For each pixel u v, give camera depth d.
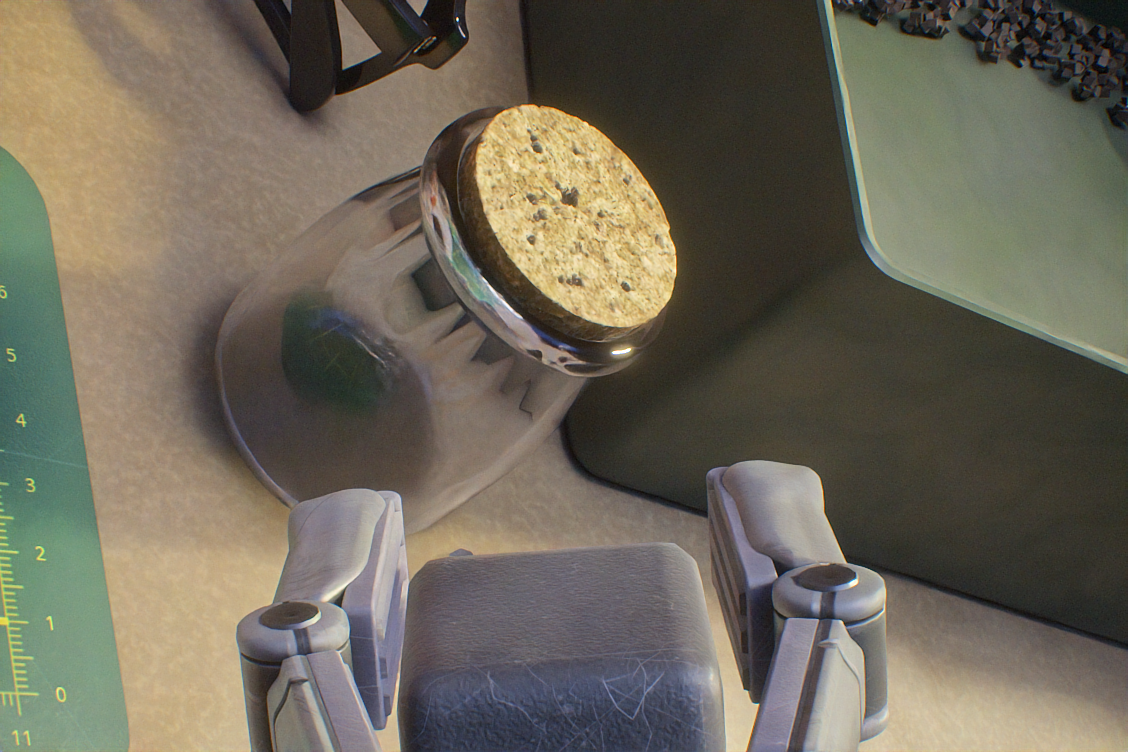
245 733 0.423
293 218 0.489
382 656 0.263
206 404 0.452
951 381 0.484
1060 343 0.475
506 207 0.405
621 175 0.428
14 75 0.459
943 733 0.544
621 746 0.170
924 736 0.539
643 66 0.520
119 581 0.421
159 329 0.453
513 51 0.559
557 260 0.407
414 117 0.526
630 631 0.175
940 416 0.496
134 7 0.488
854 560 0.552
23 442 0.419
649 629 0.175
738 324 0.471
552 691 0.170
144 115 0.476
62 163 0.457
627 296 0.414
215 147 0.484
